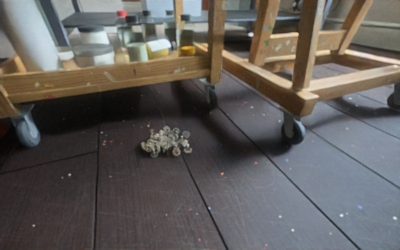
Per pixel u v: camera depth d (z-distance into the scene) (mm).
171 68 571
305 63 442
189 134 577
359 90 586
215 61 603
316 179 440
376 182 437
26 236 334
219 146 533
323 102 762
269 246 322
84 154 504
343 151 522
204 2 3103
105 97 778
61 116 655
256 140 557
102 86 515
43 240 329
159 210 374
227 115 670
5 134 569
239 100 765
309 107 463
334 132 593
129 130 592
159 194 404
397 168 473
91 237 332
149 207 379
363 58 751
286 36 641
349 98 792
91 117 651
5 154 500
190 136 569
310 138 567
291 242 328
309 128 610
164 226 348
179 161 485
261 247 321
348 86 550
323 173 456
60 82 478
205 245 323
